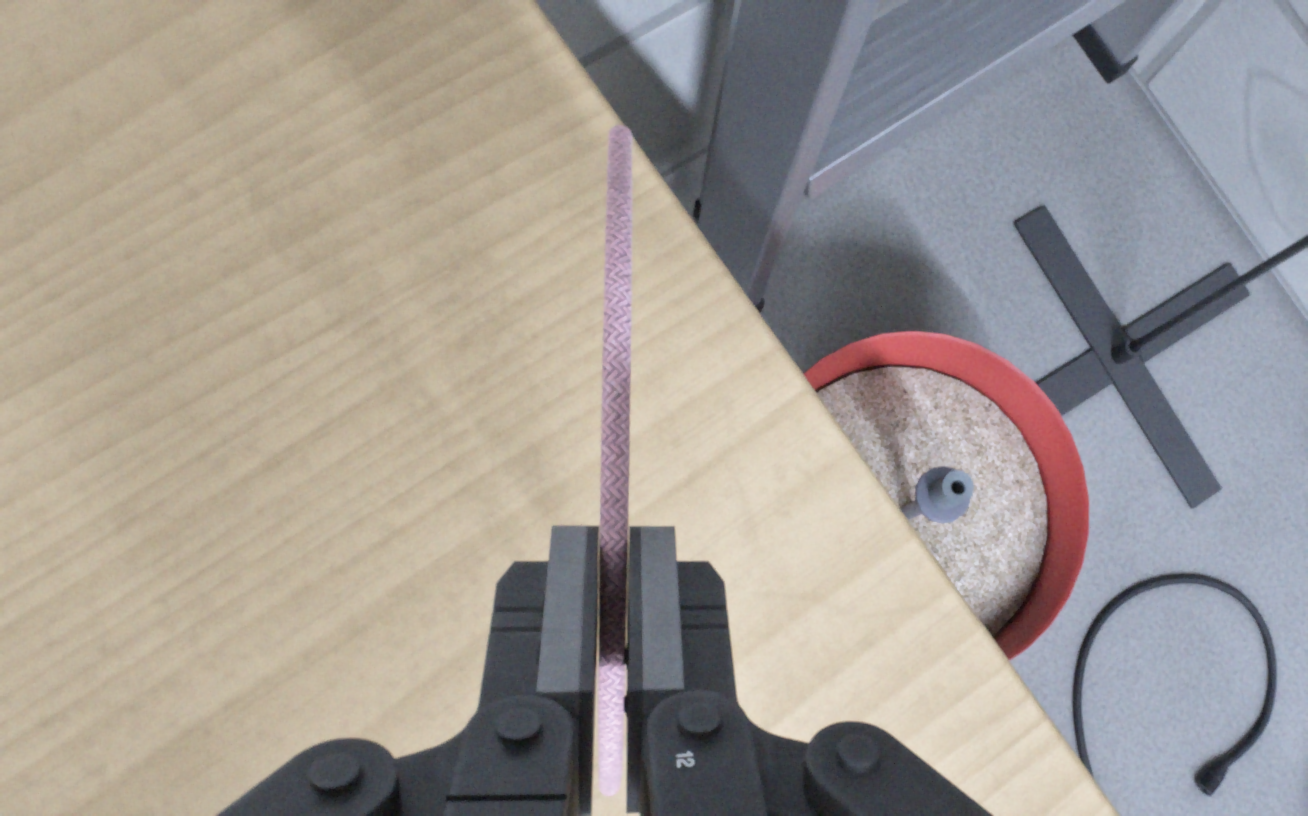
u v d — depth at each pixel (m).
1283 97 1.074
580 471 0.286
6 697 0.251
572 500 0.285
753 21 0.558
